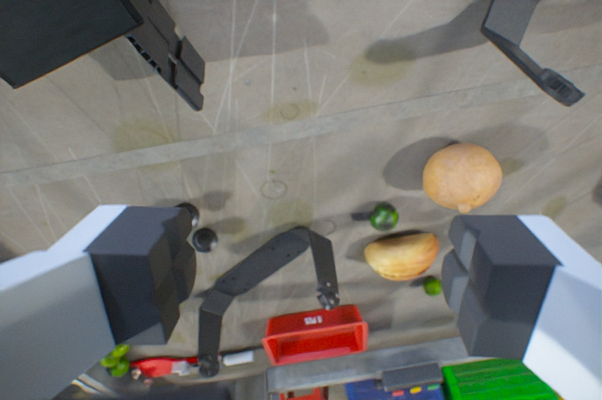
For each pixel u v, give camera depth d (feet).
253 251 2.578
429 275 3.063
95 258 0.178
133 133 1.810
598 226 2.824
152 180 2.031
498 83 1.836
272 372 4.030
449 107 1.903
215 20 1.488
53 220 2.161
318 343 3.565
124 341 0.201
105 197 2.081
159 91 1.674
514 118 2.004
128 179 2.008
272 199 2.236
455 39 1.654
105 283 0.185
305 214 2.364
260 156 1.993
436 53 1.691
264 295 3.004
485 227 0.200
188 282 0.233
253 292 2.953
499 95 1.885
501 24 1.535
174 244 0.214
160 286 0.202
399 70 1.729
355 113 1.864
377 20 1.558
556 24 1.658
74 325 0.178
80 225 0.198
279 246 2.531
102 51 1.525
